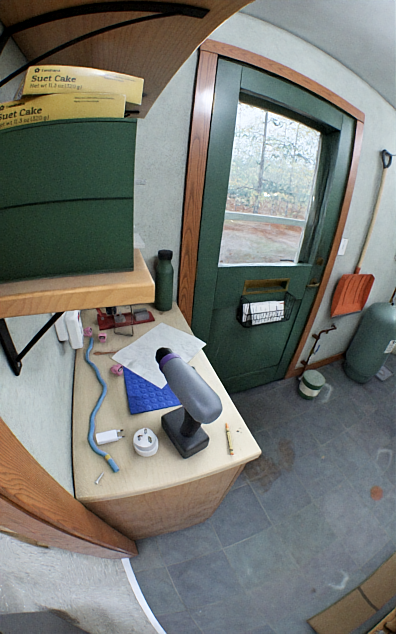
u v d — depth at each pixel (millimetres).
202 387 399
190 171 851
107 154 155
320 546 763
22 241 162
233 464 484
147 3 94
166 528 773
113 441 493
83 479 396
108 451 468
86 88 140
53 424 385
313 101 831
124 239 197
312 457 1299
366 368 1808
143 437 475
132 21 114
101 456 453
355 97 856
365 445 1341
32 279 181
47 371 420
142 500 454
